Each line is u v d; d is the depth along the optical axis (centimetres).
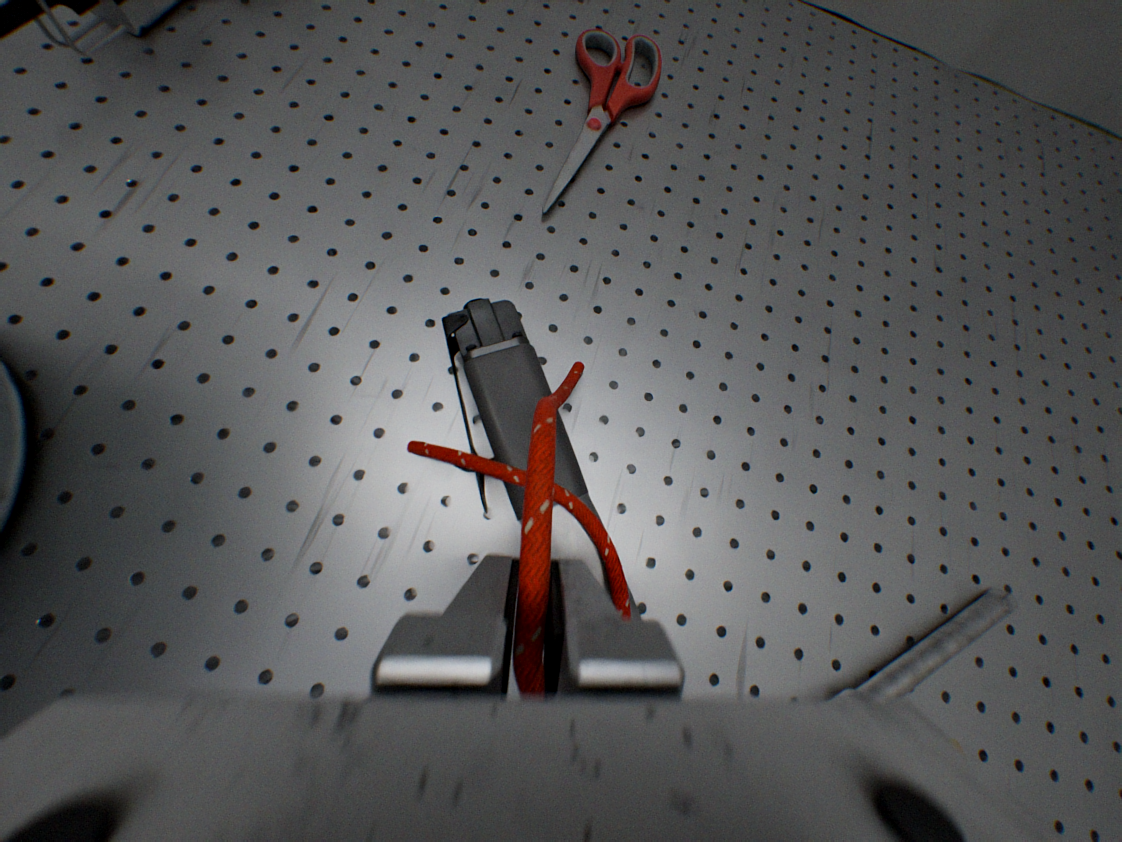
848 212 30.0
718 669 19.5
